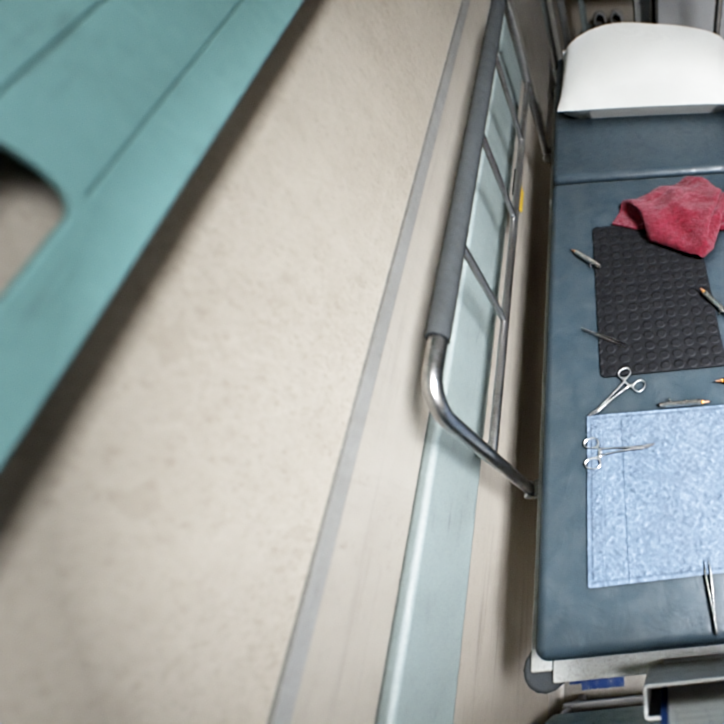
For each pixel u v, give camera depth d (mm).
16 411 195
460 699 647
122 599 256
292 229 409
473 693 691
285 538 371
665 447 720
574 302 874
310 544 397
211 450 315
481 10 1052
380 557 492
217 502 316
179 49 283
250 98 375
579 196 1024
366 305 509
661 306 860
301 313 410
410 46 675
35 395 202
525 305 1218
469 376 735
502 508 894
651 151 1100
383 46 597
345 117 501
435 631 556
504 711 810
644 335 828
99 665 243
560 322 851
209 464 313
